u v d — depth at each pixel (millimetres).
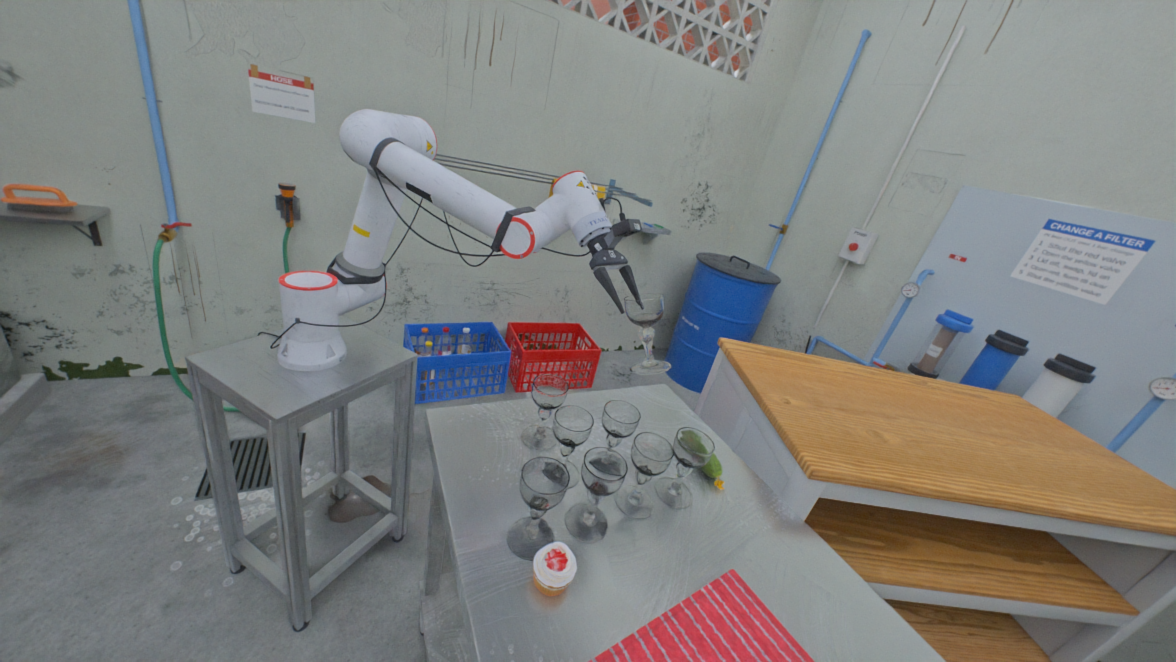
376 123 816
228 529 1168
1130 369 1547
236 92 1594
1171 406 1469
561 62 2060
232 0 1483
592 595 636
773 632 643
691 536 777
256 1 1510
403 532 1450
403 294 2240
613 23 2132
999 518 982
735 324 2630
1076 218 1661
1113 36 1585
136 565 1217
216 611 1160
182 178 1637
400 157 784
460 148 2034
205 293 1844
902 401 1301
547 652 554
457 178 793
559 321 2794
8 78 1344
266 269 1904
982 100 1918
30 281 1581
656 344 3335
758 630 640
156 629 1097
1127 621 1179
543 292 2632
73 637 1047
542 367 2700
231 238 1794
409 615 1257
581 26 2026
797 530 850
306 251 1942
